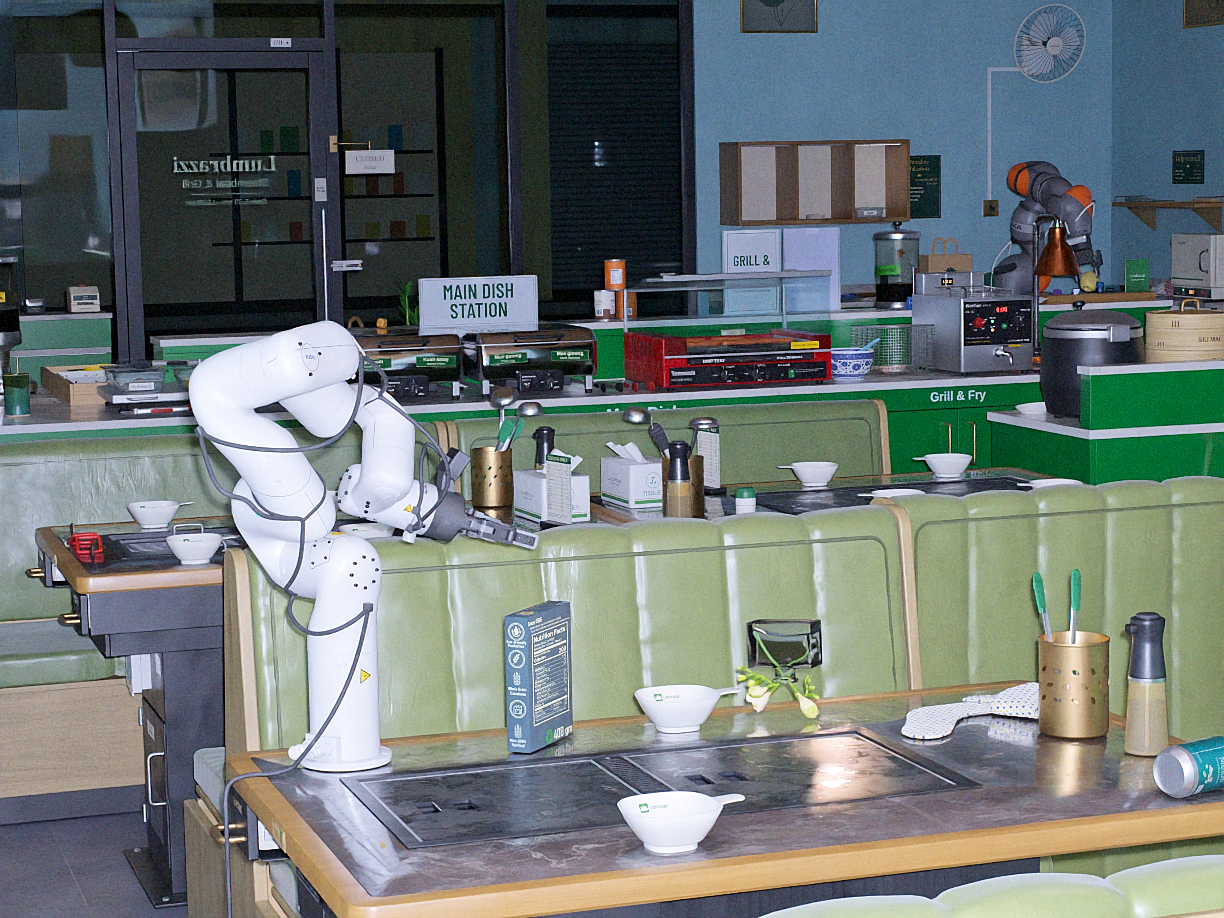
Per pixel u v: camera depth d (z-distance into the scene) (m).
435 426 6.786
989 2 13.209
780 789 3.247
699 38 12.703
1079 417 6.996
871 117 13.058
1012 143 13.340
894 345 9.045
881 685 4.600
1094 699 3.487
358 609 3.373
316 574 3.366
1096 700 3.488
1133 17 13.249
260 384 3.254
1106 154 13.530
